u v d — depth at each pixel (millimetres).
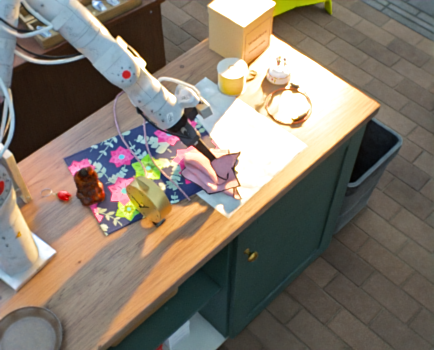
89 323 1279
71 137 1574
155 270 1350
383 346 2169
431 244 2410
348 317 2233
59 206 1450
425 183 2585
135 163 1522
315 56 3036
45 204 1453
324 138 1570
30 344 1248
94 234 1405
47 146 1557
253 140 1566
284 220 1713
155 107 1298
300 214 1791
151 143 1559
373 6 3259
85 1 2192
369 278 2327
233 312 1878
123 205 1449
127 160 1527
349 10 3245
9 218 1186
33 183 1489
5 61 1071
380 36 3121
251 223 1505
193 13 3229
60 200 1460
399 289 2299
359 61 3014
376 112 1648
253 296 1962
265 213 1537
